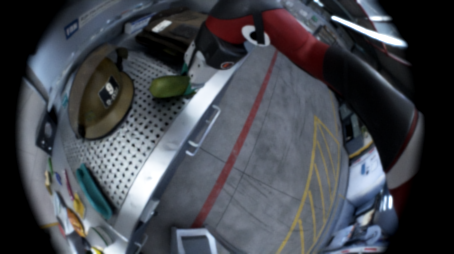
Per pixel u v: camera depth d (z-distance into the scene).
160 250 0.753
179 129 0.365
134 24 0.434
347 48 2.365
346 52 0.070
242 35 0.179
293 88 2.201
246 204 1.200
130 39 0.461
